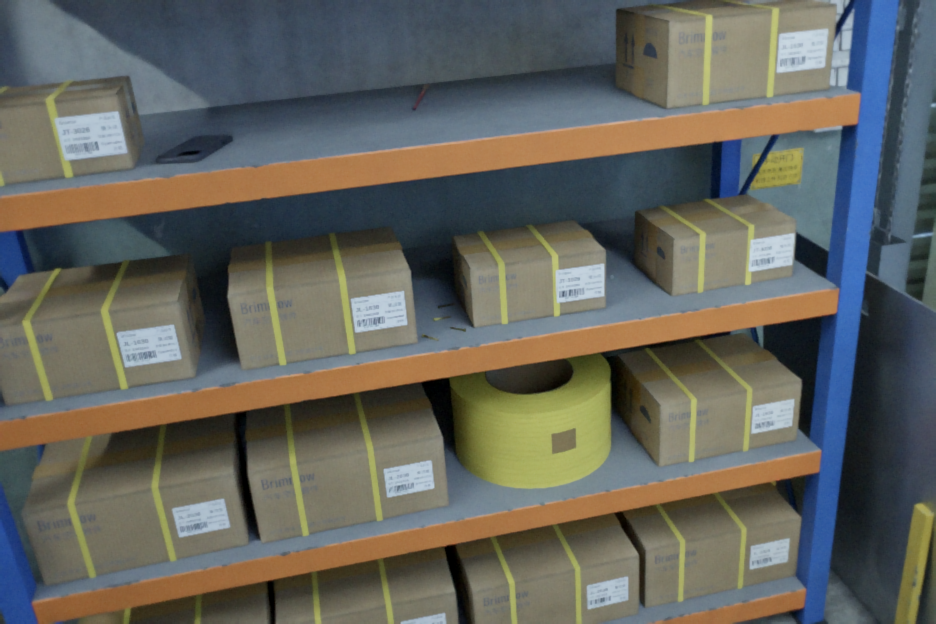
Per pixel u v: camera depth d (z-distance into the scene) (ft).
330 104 6.368
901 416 6.351
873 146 5.687
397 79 6.993
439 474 6.175
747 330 8.630
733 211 6.343
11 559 5.526
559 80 6.604
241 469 6.376
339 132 5.523
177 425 6.422
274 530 6.035
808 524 6.965
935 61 7.584
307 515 6.050
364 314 5.564
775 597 7.107
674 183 7.853
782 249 6.170
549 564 6.745
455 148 5.120
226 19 6.561
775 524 7.010
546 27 7.083
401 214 7.430
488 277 5.752
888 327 6.275
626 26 5.879
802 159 8.020
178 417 5.405
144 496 5.728
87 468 5.979
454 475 6.637
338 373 5.518
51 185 4.825
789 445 6.693
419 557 6.914
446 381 8.141
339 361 5.574
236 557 5.950
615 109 5.579
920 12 7.380
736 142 7.446
